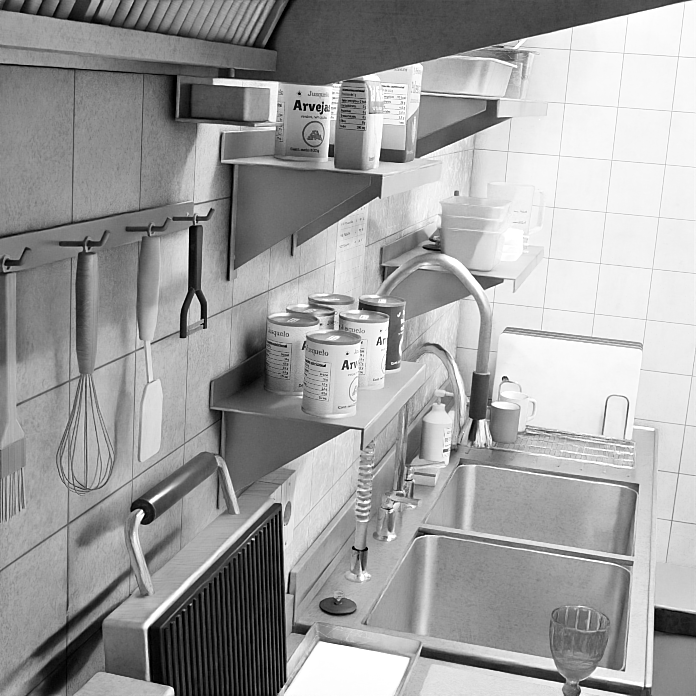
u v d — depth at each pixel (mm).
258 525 1323
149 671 1068
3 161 970
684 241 3297
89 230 1122
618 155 3298
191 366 1442
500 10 1287
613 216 3335
